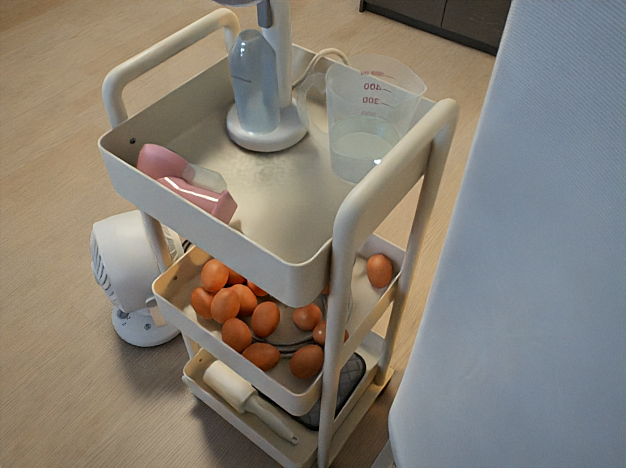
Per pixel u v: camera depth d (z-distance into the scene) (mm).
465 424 264
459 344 256
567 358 187
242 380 1031
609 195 156
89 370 1185
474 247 225
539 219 186
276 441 997
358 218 460
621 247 155
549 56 159
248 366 729
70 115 1782
